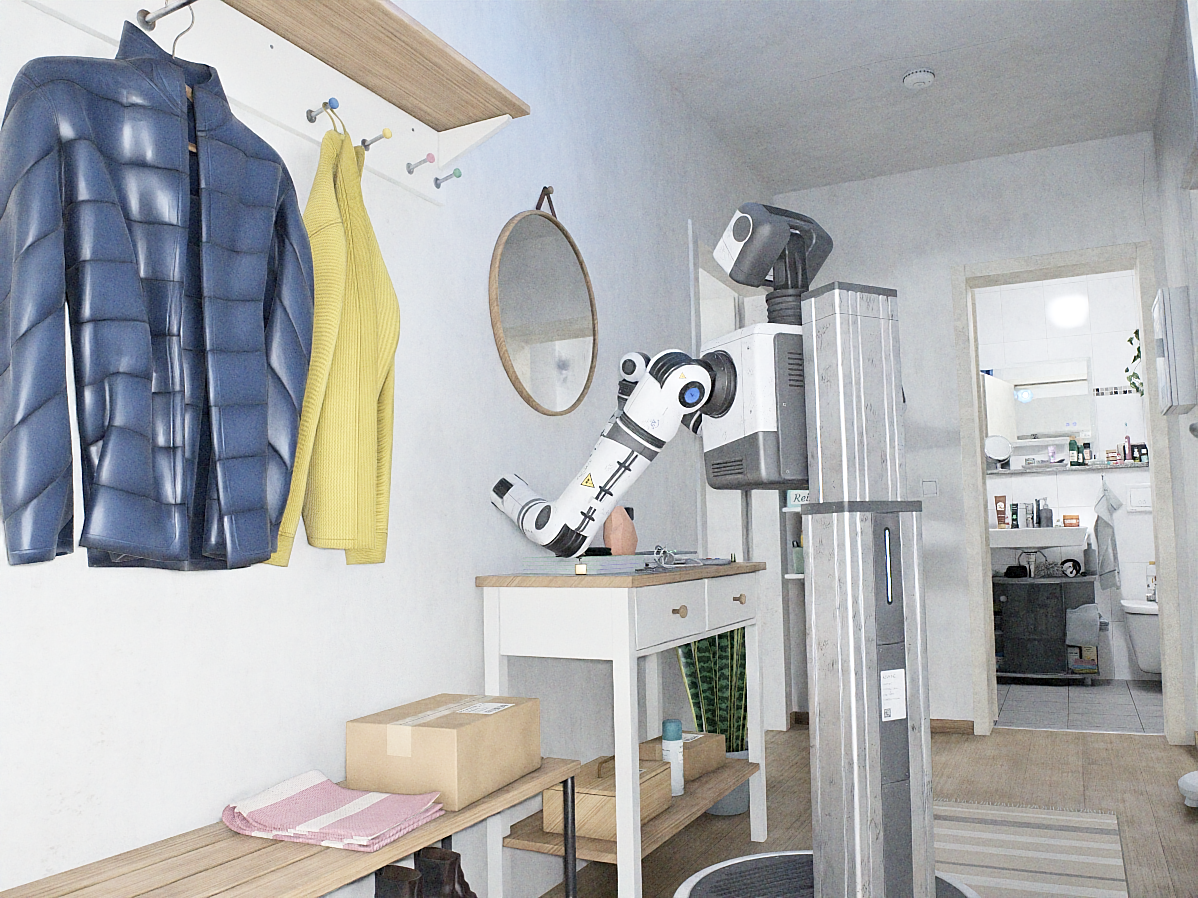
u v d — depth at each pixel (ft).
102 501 3.808
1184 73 9.395
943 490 13.527
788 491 14.003
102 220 3.856
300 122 5.510
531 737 5.675
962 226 13.652
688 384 5.030
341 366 5.178
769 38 10.183
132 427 3.939
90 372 3.831
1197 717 11.875
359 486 5.116
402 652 6.173
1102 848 8.116
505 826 6.762
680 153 11.360
